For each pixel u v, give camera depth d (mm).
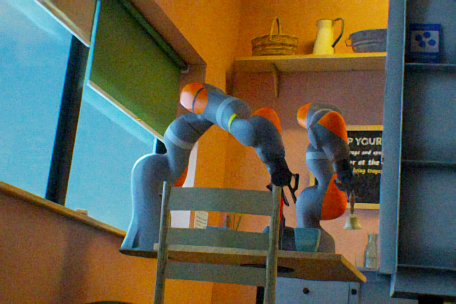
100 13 3534
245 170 4863
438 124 1718
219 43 4778
